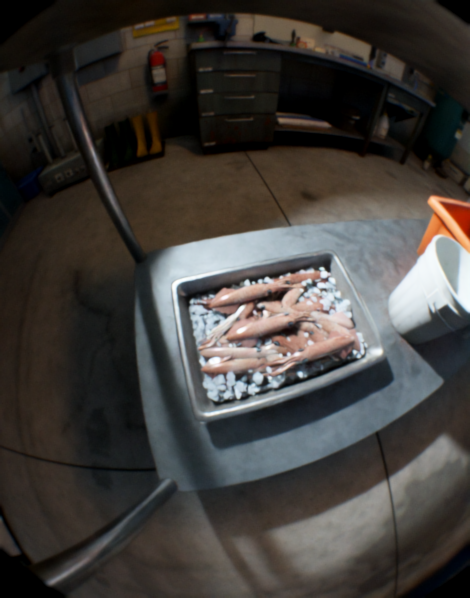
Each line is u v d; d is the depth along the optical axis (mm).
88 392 605
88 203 1133
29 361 622
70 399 580
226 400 425
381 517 380
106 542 80
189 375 397
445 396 601
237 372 425
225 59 733
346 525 388
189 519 417
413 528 300
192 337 485
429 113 1340
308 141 1634
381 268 618
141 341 485
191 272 586
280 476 512
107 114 1176
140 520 157
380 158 1645
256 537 388
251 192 1143
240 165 1308
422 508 351
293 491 482
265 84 931
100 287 820
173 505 441
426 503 360
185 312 496
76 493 388
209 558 325
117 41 537
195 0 71
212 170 1268
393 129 1804
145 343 484
